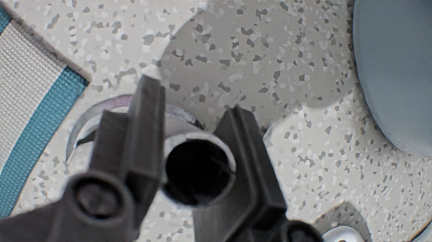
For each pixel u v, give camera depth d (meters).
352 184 0.135
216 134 0.096
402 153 0.143
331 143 0.130
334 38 0.126
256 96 0.120
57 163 0.104
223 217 0.075
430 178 0.153
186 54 0.112
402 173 0.144
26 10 0.096
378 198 0.141
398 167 0.143
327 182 0.131
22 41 0.095
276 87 0.121
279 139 0.124
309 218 0.131
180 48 0.111
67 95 0.101
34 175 0.102
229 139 0.086
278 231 0.062
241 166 0.075
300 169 0.127
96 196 0.051
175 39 0.110
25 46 0.096
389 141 0.139
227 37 0.115
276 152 0.124
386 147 0.139
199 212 0.089
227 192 0.075
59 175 0.104
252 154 0.076
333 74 0.127
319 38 0.124
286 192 0.127
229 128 0.088
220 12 0.113
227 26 0.115
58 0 0.098
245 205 0.067
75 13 0.101
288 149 0.125
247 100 0.119
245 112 0.092
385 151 0.139
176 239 0.117
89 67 0.104
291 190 0.127
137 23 0.107
